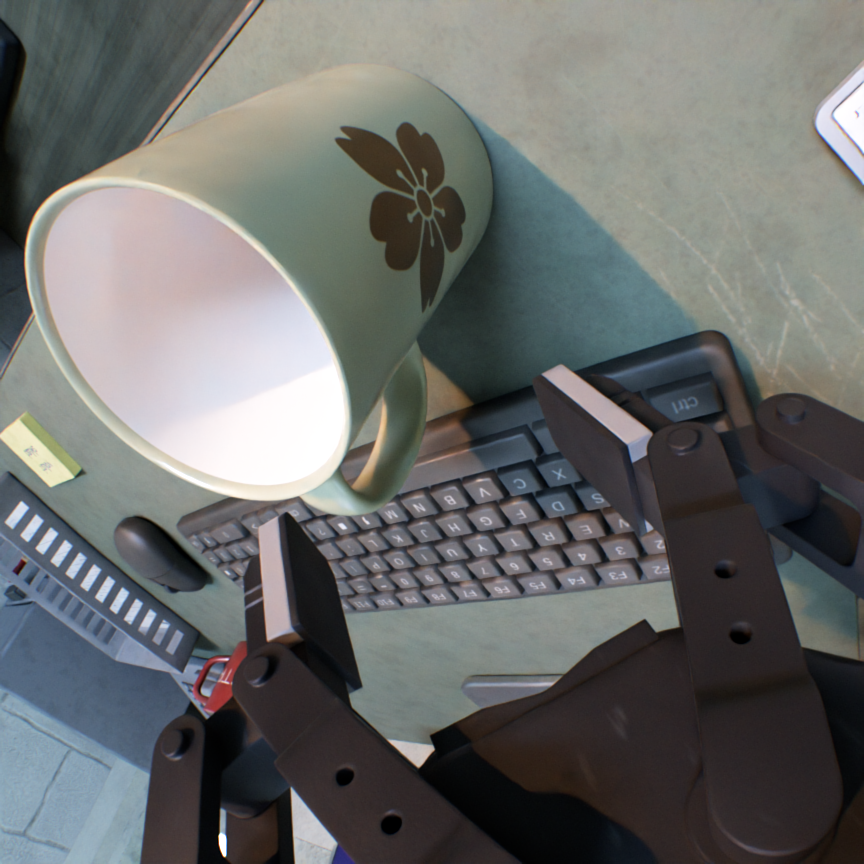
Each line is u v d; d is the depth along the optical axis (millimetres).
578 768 58
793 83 126
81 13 757
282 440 168
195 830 67
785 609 55
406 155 130
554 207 183
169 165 88
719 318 196
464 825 52
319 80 134
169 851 66
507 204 187
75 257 120
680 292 194
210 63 164
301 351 197
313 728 68
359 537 355
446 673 553
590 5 126
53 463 444
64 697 853
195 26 730
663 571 287
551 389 113
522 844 54
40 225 97
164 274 163
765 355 201
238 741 83
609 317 212
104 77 828
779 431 80
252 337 193
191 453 163
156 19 735
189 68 786
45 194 1072
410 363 219
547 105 154
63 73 840
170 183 84
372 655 574
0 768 1046
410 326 140
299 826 831
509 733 64
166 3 714
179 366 171
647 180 165
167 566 494
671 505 78
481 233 189
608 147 160
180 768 76
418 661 549
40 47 816
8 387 388
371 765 61
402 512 321
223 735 85
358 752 63
